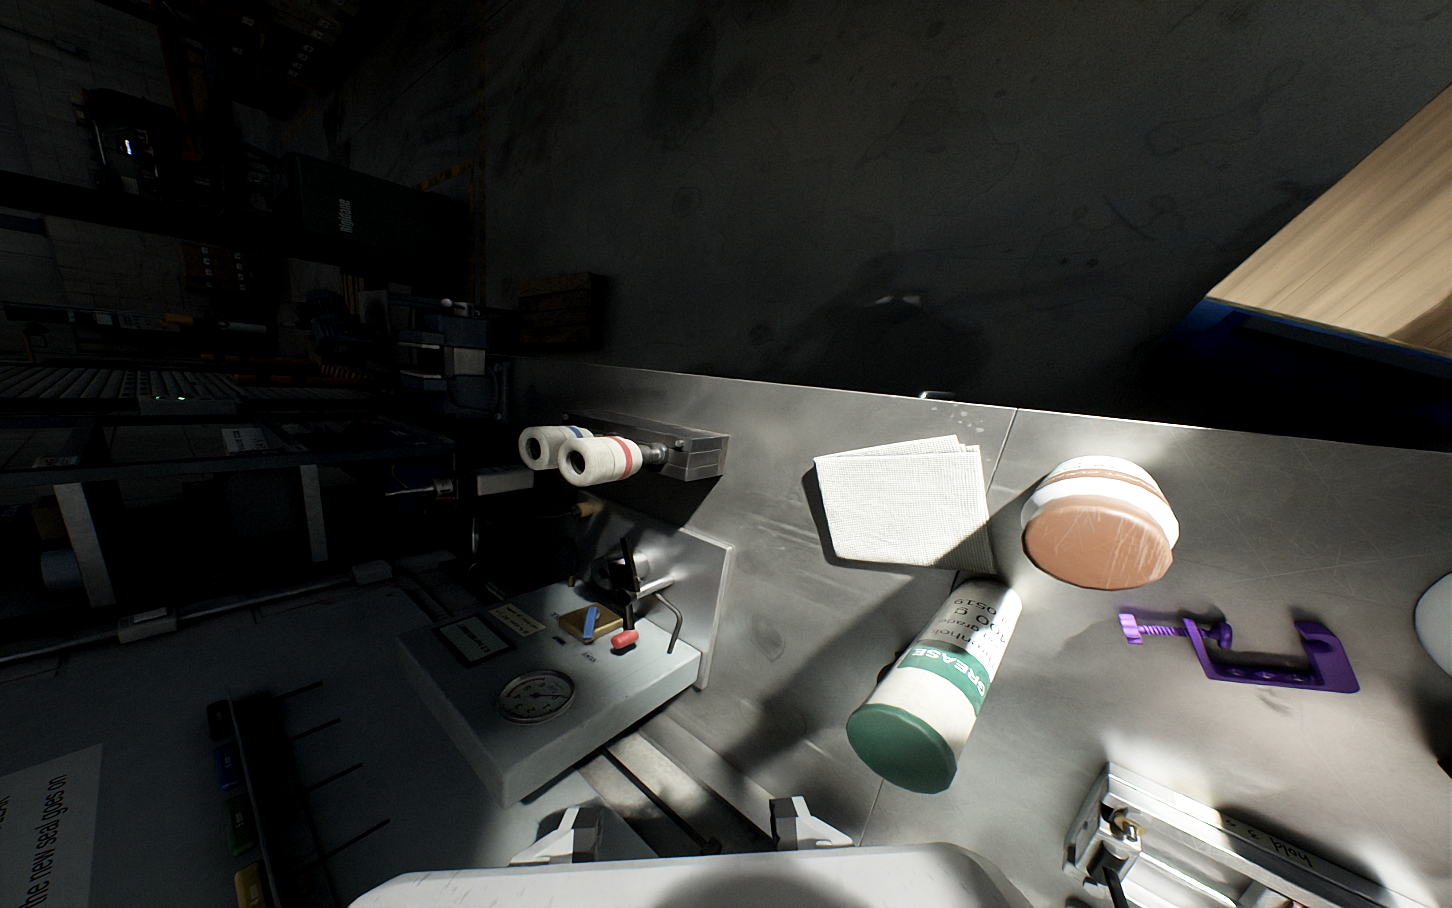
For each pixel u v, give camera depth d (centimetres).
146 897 46.2
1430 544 26.7
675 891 13.8
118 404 289.7
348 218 240.4
